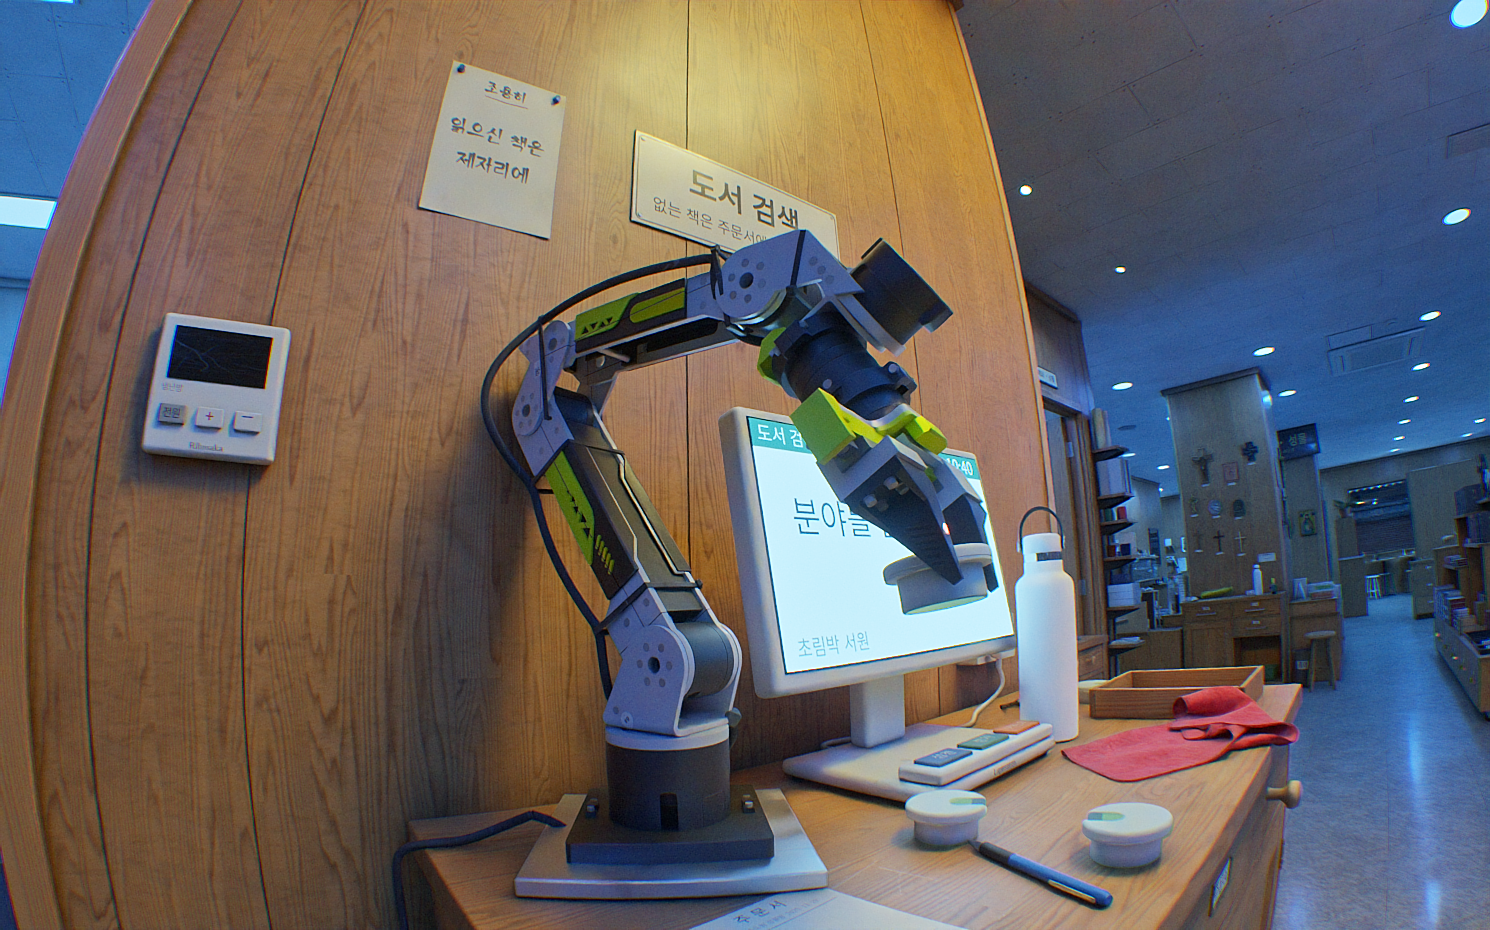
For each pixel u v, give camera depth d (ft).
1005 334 4.205
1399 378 15.512
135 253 1.328
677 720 1.425
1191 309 11.981
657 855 1.292
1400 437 24.751
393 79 1.897
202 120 1.462
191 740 1.277
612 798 1.455
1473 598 9.927
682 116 2.716
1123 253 9.949
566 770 1.942
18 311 7.276
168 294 1.393
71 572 1.140
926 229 3.807
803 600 1.937
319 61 1.723
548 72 2.309
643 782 1.403
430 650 1.758
